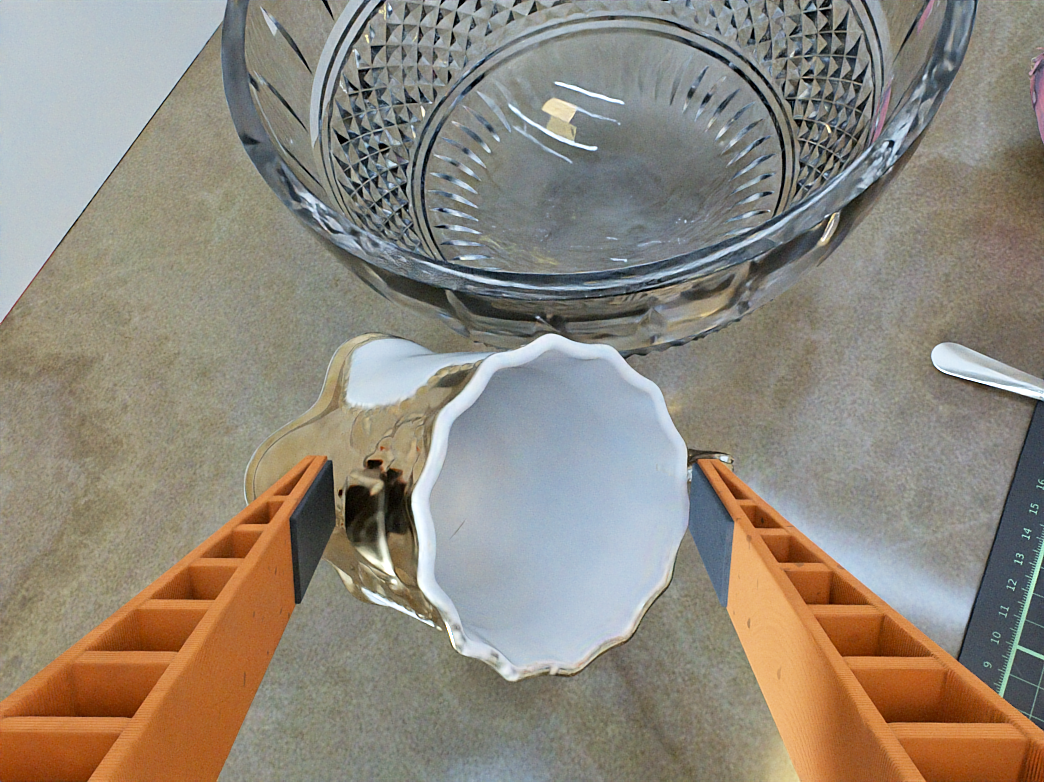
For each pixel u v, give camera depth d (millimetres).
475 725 310
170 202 429
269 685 328
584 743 302
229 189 426
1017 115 372
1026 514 306
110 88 424
